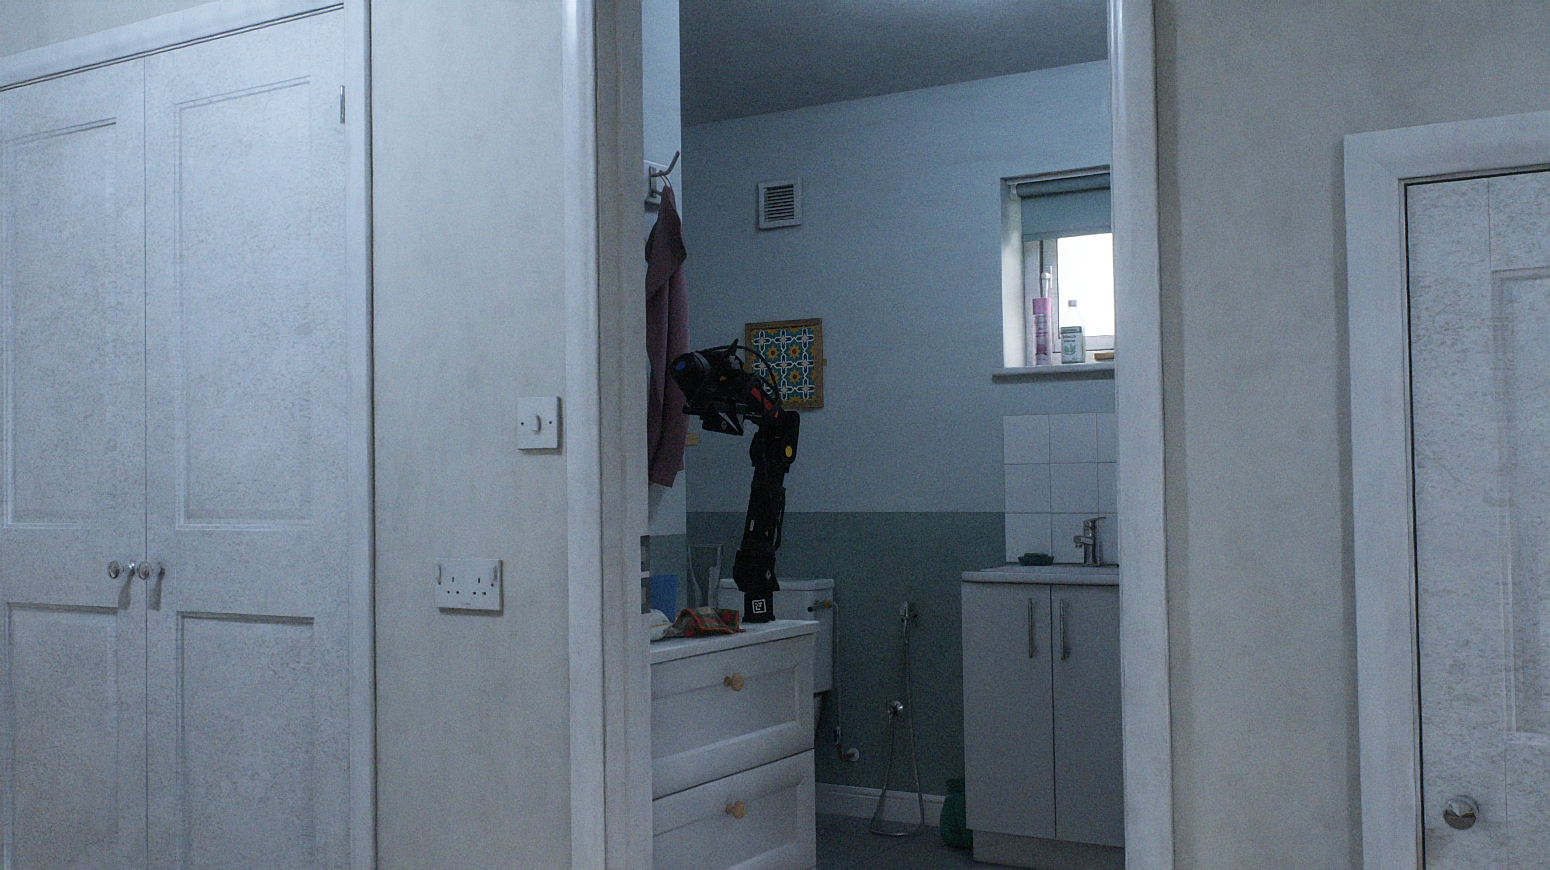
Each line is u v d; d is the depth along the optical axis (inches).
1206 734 77.31
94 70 125.92
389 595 107.28
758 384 126.37
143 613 121.40
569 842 98.54
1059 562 184.81
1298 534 75.12
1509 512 70.67
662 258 128.36
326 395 110.98
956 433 192.45
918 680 194.63
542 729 99.87
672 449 128.61
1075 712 166.91
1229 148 77.21
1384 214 72.82
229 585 116.16
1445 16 72.03
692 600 213.00
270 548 113.84
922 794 193.77
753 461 128.60
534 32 101.24
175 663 119.26
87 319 126.06
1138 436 78.74
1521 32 70.32
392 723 106.92
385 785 107.17
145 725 121.03
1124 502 79.32
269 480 114.23
